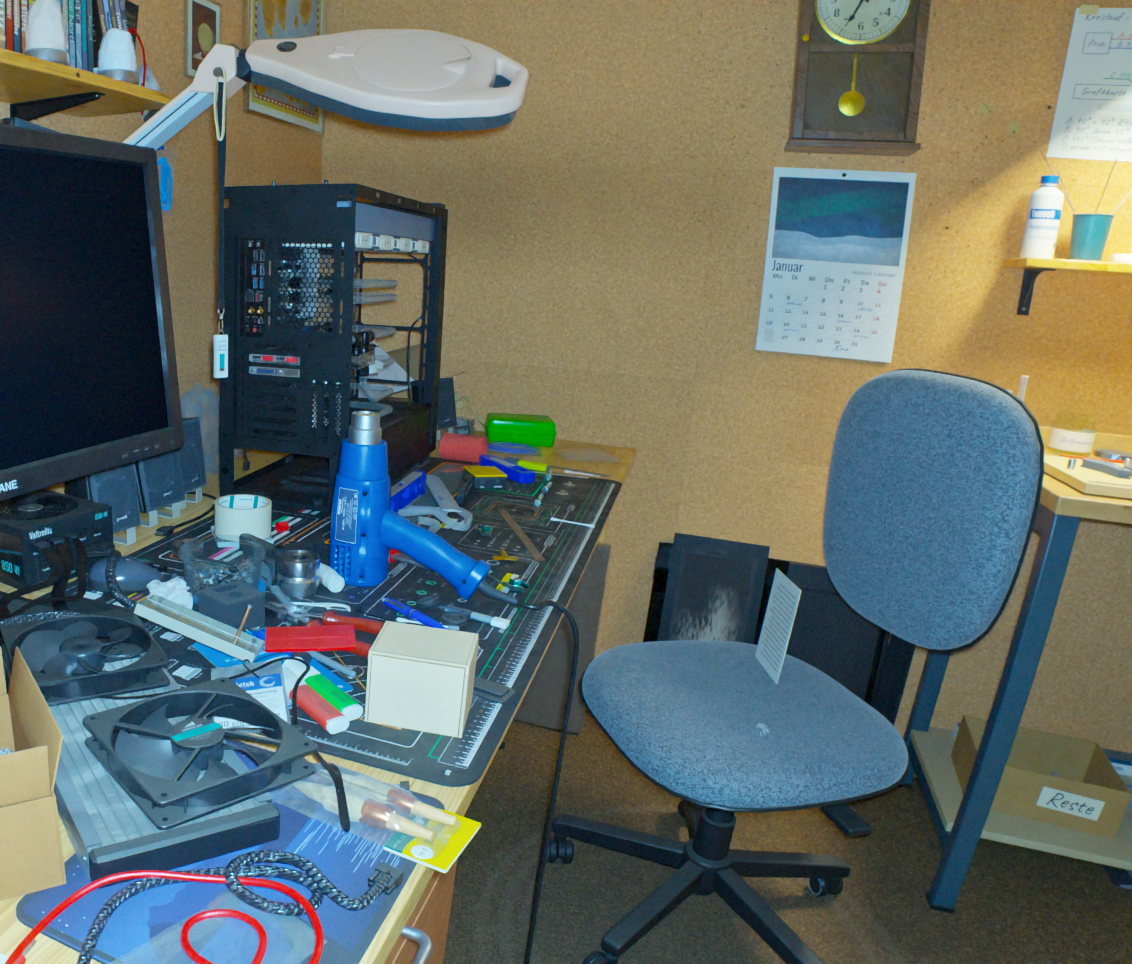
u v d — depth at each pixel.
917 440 1.260
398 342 2.280
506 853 1.684
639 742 1.302
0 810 0.534
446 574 1.080
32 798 0.543
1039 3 1.435
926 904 1.456
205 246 1.816
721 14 1.720
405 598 1.092
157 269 1.013
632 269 1.956
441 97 0.952
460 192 2.105
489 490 1.620
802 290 1.783
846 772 1.150
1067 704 1.689
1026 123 1.496
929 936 1.376
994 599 1.131
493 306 2.137
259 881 0.556
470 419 2.237
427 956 0.644
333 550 1.136
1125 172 1.434
